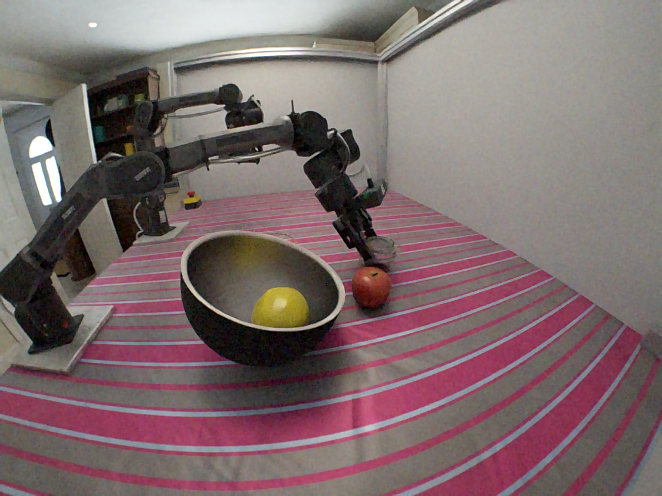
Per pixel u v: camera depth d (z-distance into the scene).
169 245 0.607
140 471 0.118
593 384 0.153
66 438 0.116
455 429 0.167
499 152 0.501
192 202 0.976
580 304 0.286
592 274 0.286
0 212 0.779
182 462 0.138
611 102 0.197
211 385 0.226
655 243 0.166
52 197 1.947
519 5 0.286
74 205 0.206
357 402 0.213
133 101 1.777
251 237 0.338
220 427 0.180
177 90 0.867
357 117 1.114
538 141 0.378
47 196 1.925
